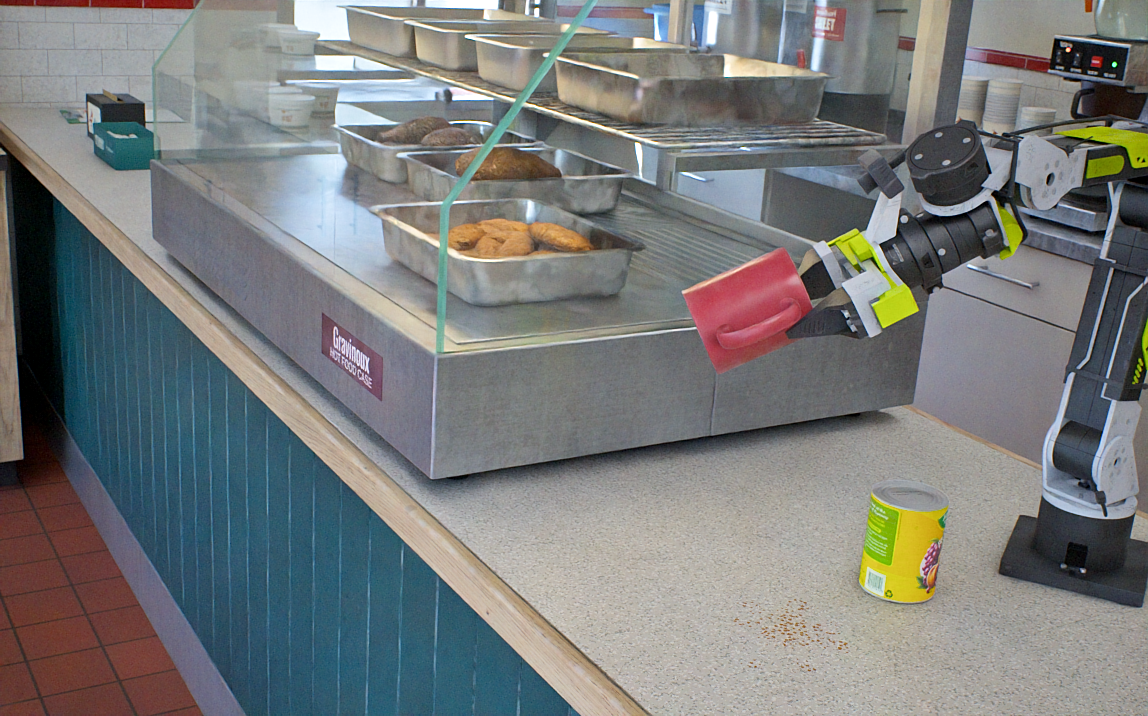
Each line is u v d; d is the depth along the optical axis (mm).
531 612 1319
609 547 1465
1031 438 3306
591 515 1540
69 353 3553
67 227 3399
